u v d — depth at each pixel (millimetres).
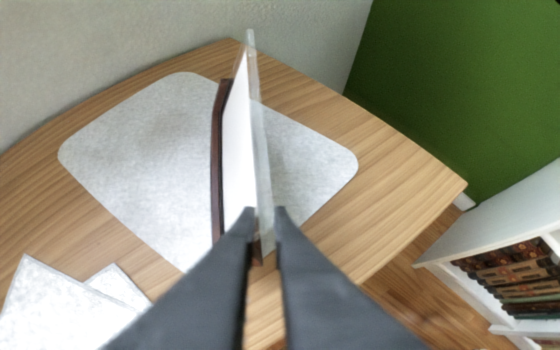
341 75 768
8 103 262
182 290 63
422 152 299
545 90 388
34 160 286
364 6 526
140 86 339
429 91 632
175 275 235
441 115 661
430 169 289
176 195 267
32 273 221
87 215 258
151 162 282
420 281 734
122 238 249
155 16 302
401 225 260
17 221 250
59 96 314
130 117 310
